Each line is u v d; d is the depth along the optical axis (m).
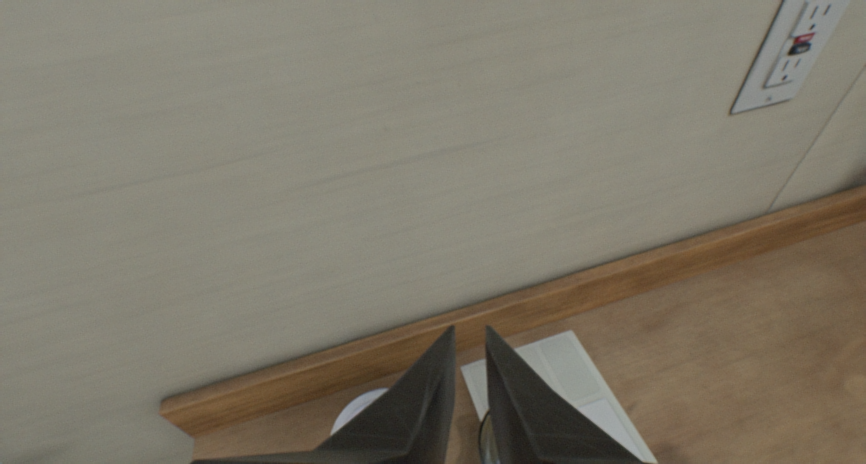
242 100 0.235
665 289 0.522
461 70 0.263
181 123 0.234
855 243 0.550
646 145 0.363
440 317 0.436
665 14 0.280
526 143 0.320
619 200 0.405
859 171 0.511
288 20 0.215
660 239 0.478
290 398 0.434
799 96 0.380
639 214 0.431
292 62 0.230
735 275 0.529
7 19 0.183
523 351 0.474
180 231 0.281
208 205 0.274
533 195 0.362
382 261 0.361
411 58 0.248
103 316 0.310
